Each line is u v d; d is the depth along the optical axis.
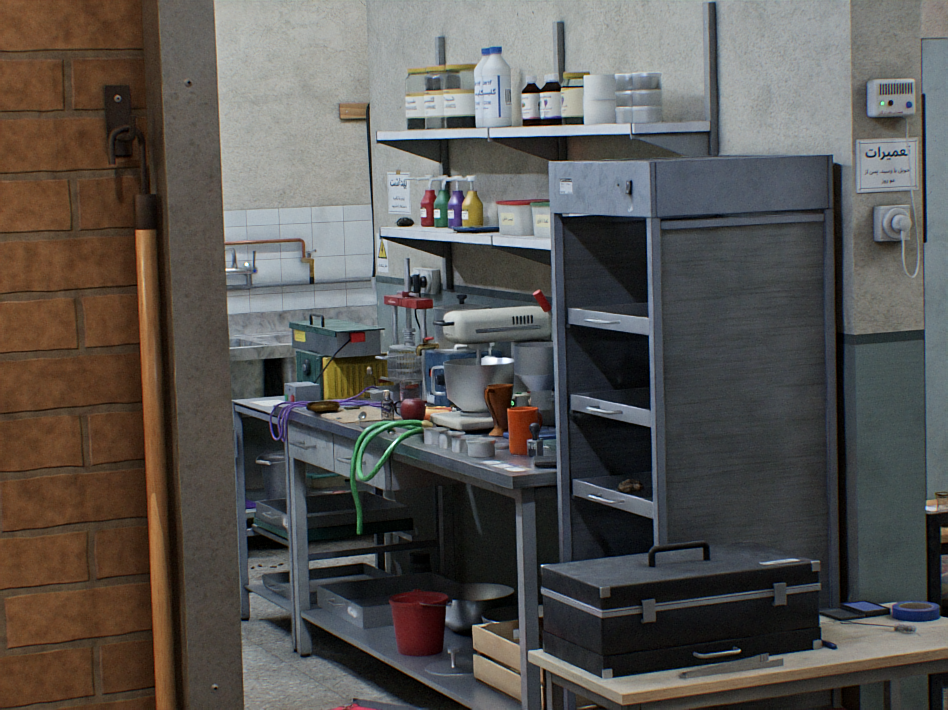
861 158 5.441
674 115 6.211
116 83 2.607
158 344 2.600
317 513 8.183
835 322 5.549
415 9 7.826
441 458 6.227
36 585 2.615
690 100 6.125
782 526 5.490
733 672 4.908
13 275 2.576
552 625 5.099
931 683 5.686
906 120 5.469
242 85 9.794
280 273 9.926
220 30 9.735
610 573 5.015
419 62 7.826
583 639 4.958
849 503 5.548
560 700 5.148
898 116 5.443
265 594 7.984
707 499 5.398
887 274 5.500
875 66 5.439
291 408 7.357
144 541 2.663
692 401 5.360
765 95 5.773
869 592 5.552
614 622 4.881
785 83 5.682
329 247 10.009
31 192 2.577
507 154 7.220
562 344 5.772
